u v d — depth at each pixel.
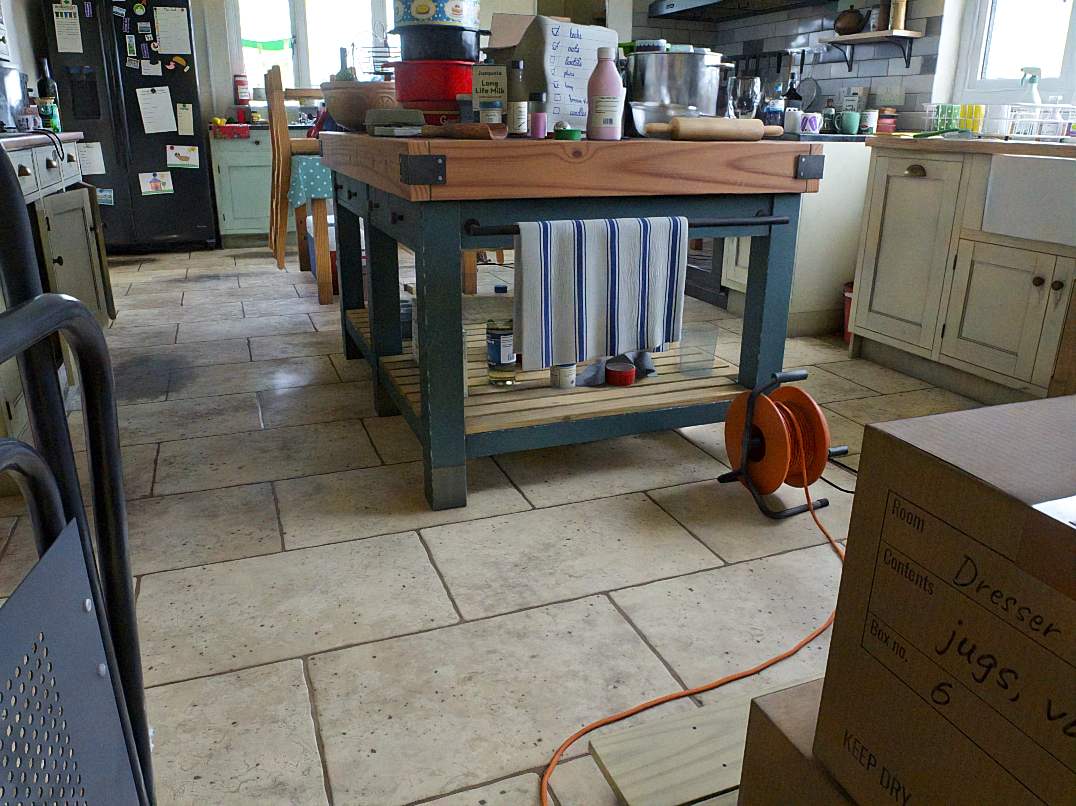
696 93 2.213
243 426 2.577
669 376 2.415
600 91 1.822
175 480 2.182
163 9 5.329
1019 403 0.633
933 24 3.437
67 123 5.329
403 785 1.185
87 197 3.141
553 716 1.331
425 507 2.052
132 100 5.431
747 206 2.096
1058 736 0.453
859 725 0.622
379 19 6.618
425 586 1.702
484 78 2.052
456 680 1.415
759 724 0.748
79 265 3.061
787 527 1.969
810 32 4.161
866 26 3.795
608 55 1.805
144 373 3.103
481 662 1.464
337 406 2.766
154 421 2.610
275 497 2.098
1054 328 2.490
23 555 1.791
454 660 1.468
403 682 1.408
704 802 1.046
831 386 3.039
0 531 1.893
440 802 1.156
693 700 1.373
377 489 2.148
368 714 1.329
